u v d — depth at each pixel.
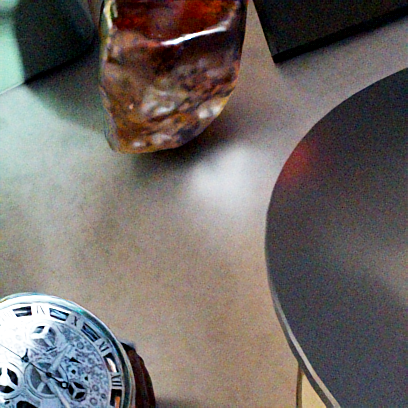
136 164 0.231
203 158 0.222
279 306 0.103
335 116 0.141
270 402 0.186
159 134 0.211
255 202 0.210
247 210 0.210
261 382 0.189
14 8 0.234
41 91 0.258
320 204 0.119
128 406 0.161
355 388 0.090
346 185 0.121
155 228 0.219
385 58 0.212
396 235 0.109
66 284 0.223
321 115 0.213
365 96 0.145
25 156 0.249
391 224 0.111
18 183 0.246
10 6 0.233
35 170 0.245
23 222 0.239
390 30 0.215
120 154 0.235
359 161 0.126
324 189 0.122
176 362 0.200
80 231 0.229
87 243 0.226
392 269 0.104
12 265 0.233
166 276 0.211
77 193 0.235
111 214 0.227
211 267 0.207
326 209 0.117
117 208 0.227
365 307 0.099
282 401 0.185
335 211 0.116
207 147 0.223
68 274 0.224
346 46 0.219
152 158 0.229
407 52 0.210
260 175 0.213
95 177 0.235
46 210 0.237
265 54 0.229
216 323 0.200
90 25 0.252
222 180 0.217
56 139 0.247
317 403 0.158
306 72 0.220
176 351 0.201
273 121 0.218
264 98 0.222
